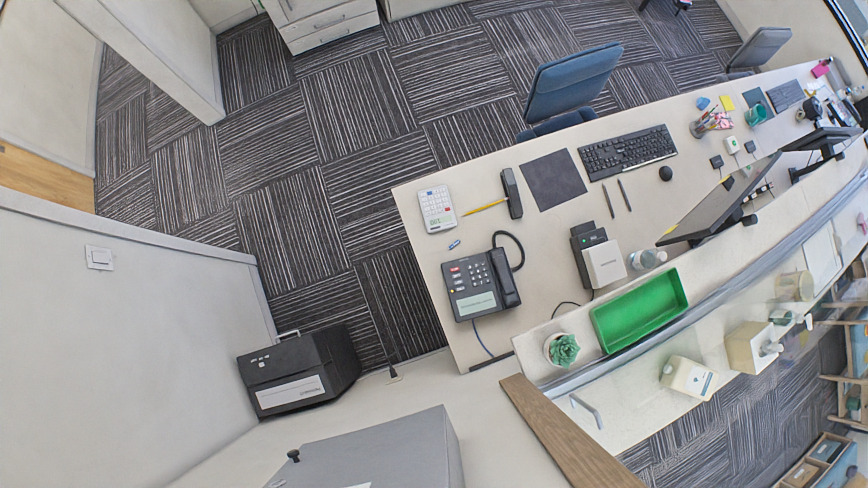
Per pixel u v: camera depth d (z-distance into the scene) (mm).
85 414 557
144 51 1305
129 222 2050
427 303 1981
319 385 1358
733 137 1307
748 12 2088
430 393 1098
